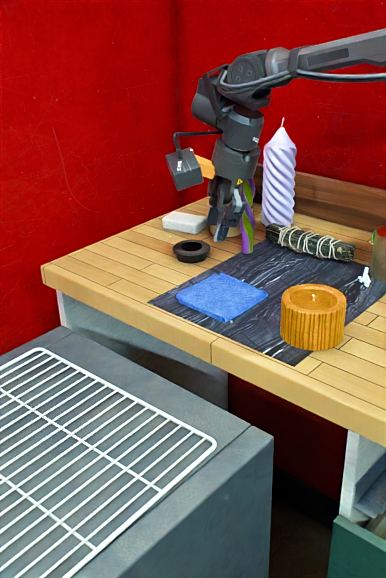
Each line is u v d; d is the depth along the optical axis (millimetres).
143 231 1335
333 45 840
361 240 1256
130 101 1428
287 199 1299
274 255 1204
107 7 1306
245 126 970
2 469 831
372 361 883
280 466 1790
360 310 1008
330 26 1208
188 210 1438
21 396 970
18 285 1344
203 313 1016
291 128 1352
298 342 911
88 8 1272
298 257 1193
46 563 698
